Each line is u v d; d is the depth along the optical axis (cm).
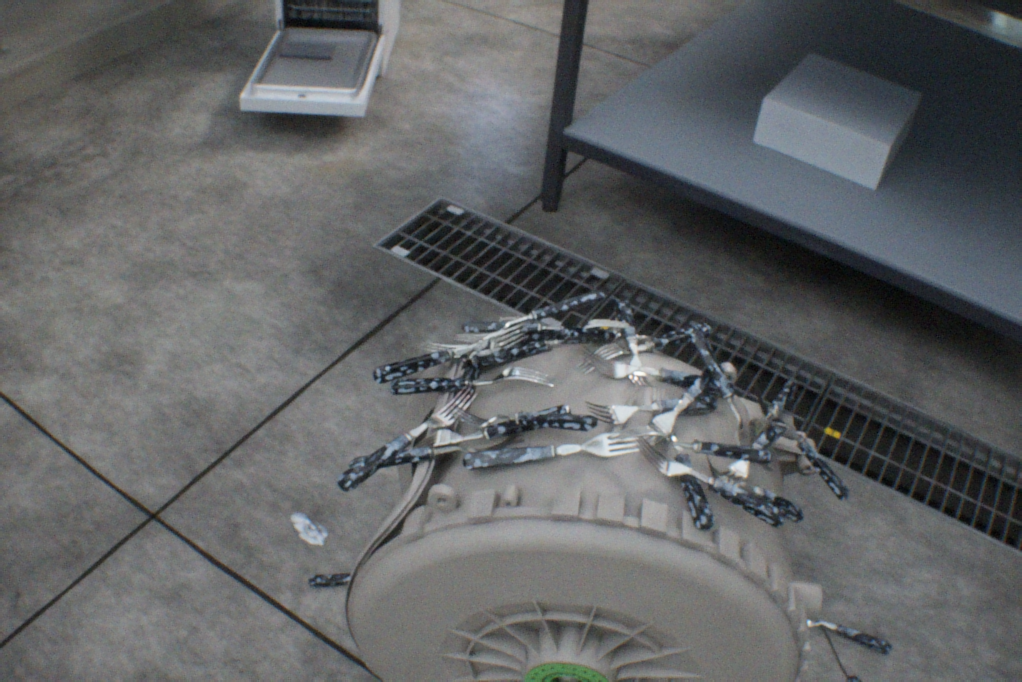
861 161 194.9
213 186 218.1
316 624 132.3
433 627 98.5
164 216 207.2
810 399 191.6
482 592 92.3
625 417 94.1
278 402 166.0
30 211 205.1
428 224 212.7
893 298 206.0
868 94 208.8
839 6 290.3
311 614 133.5
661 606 89.3
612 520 84.5
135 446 154.7
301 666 126.7
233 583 136.1
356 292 191.8
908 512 157.4
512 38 297.6
